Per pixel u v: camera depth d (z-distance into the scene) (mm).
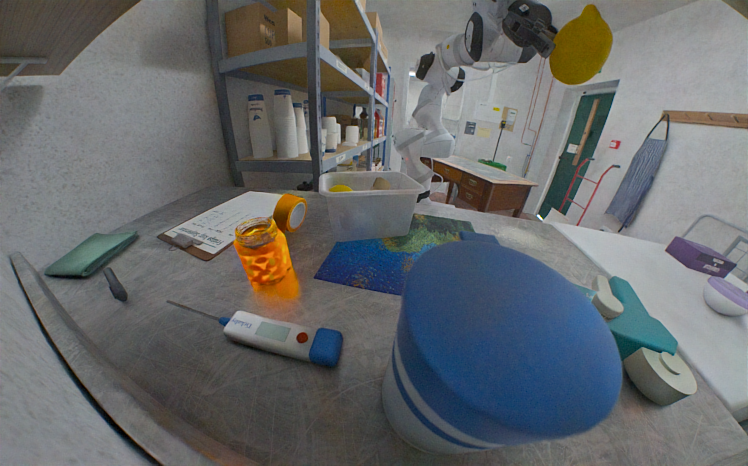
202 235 344
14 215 147
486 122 2630
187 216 422
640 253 422
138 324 167
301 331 182
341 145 1148
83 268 204
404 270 298
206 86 537
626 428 93
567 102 1961
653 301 251
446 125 5792
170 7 316
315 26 425
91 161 276
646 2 578
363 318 223
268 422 121
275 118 652
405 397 83
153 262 265
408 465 103
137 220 393
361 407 140
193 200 518
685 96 617
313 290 255
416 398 73
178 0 325
